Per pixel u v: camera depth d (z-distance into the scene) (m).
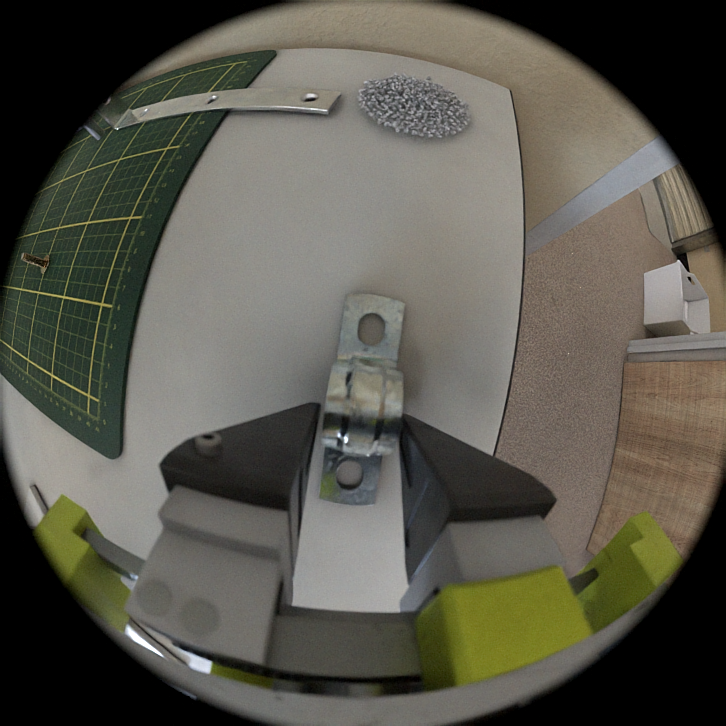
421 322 0.113
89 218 0.099
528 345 0.886
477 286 0.114
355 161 0.111
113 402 0.101
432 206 0.113
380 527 0.112
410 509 0.069
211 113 0.104
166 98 0.100
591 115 0.117
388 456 0.112
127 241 0.101
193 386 0.107
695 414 0.489
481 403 0.114
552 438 0.893
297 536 0.059
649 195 0.970
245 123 0.108
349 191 0.111
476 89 0.116
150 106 0.096
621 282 0.924
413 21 0.089
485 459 0.067
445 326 0.113
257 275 0.109
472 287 0.114
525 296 0.886
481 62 0.116
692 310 0.796
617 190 0.189
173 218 0.106
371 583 0.111
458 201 0.114
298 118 0.110
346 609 0.110
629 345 0.917
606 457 0.914
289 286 0.110
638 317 0.932
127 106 0.097
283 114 0.109
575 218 0.280
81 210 0.098
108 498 0.102
